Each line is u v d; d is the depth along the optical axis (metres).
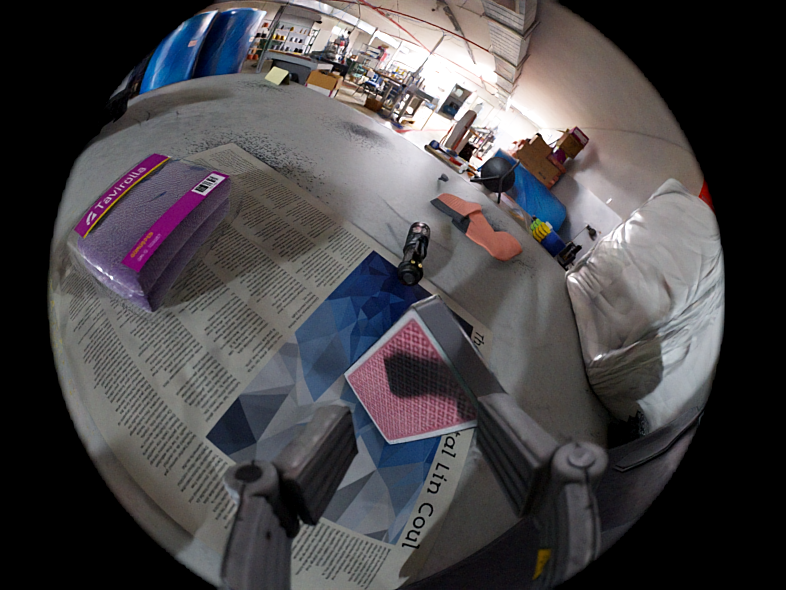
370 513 0.116
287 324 0.168
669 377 0.211
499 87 4.876
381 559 0.095
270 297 0.173
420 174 0.466
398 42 7.849
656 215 0.293
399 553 0.102
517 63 2.266
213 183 0.149
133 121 0.189
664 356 0.208
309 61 2.304
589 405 0.302
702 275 0.140
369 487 0.127
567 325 0.413
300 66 2.566
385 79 7.364
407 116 5.088
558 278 0.546
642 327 0.255
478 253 0.374
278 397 0.137
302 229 0.228
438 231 0.351
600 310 0.372
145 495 0.054
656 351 0.219
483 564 0.085
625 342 0.281
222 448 0.102
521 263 0.452
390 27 5.320
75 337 0.067
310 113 0.439
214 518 0.073
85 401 0.055
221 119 0.287
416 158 0.526
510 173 1.385
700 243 0.150
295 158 0.300
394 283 0.243
